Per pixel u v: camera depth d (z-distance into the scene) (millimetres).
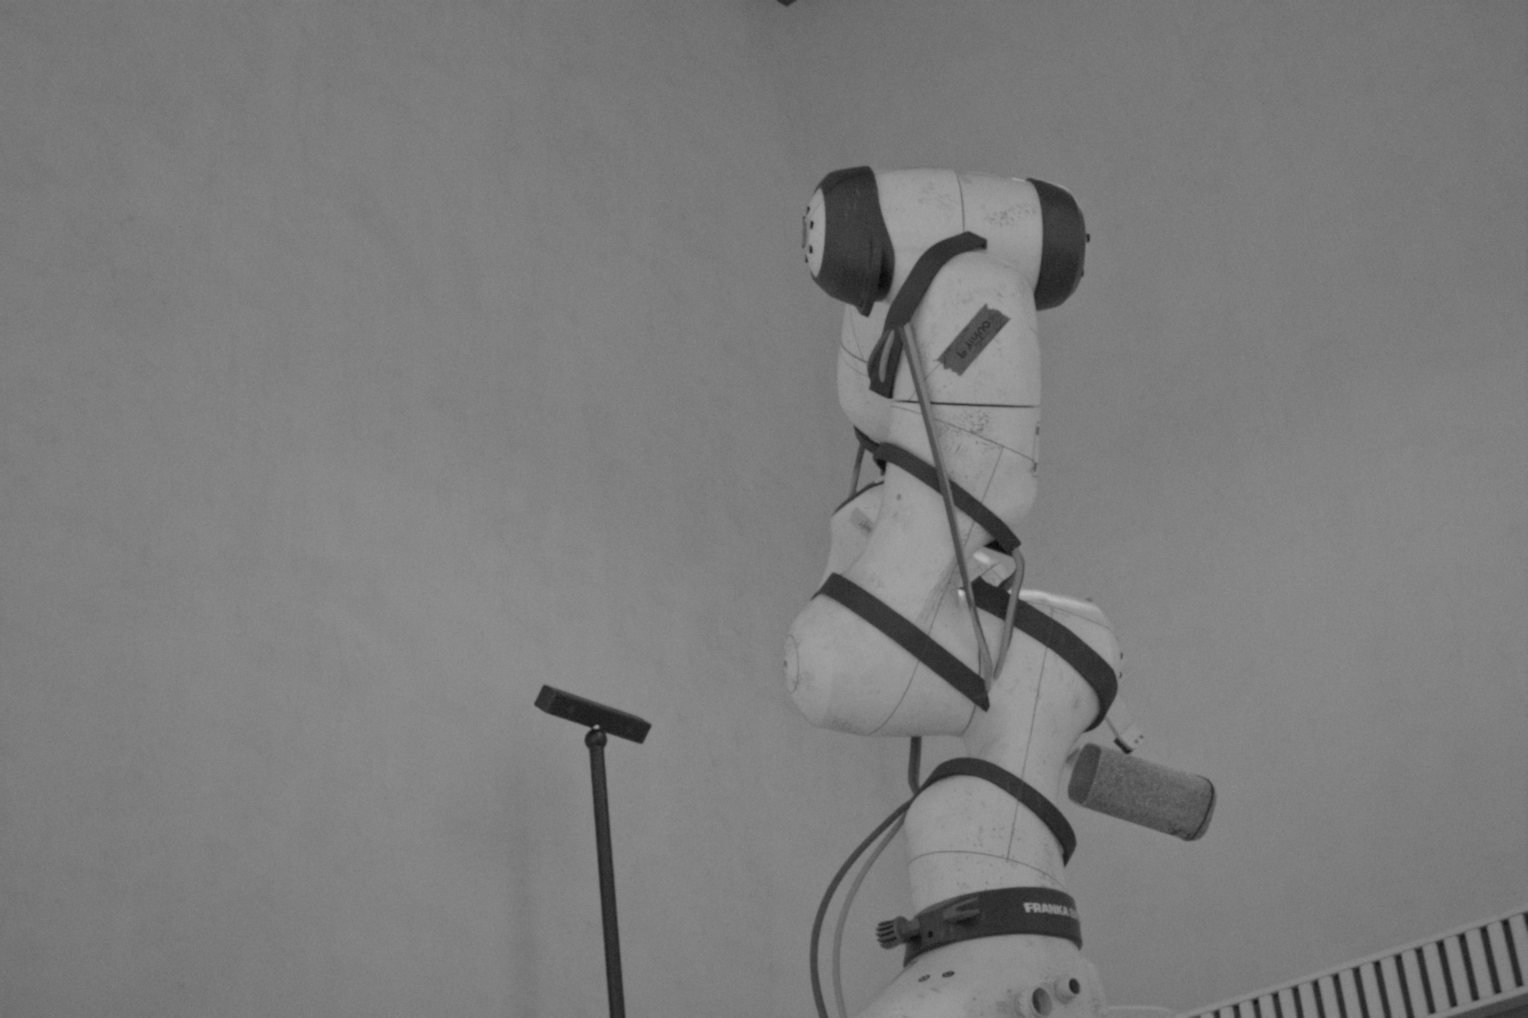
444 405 2705
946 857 1439
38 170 2338
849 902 1440
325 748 2330
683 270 3234
